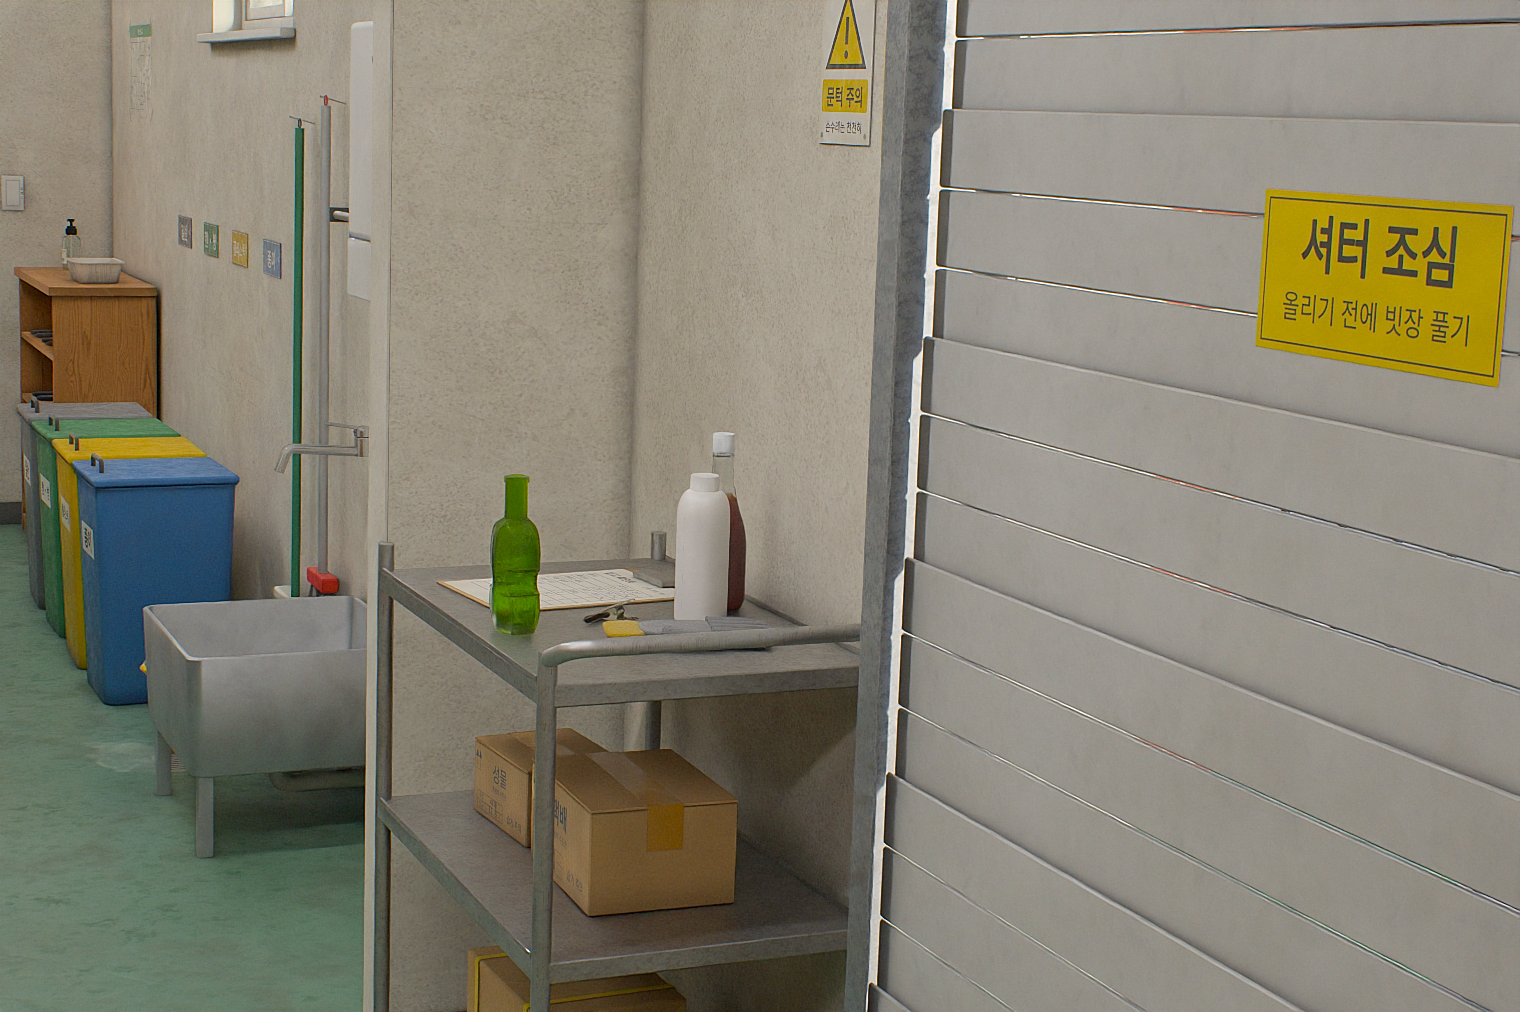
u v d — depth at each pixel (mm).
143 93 7867
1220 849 2193
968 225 2633
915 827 2723
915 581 2728
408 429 3704
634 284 3816
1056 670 2449
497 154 3692
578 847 3072
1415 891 1944
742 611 3279
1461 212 1899
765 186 3347
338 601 5446
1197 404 2223
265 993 4159
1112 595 2368
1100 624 2390
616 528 3871
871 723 2750
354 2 5363
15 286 8432
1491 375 1873
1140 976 2303
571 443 3816
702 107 3545
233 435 6726
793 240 3268
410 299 3673
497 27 3660
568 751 3408
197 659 4796
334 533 5690
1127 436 2334
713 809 3083
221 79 6721
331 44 5566
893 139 2653
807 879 3205
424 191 3655
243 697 4844
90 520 6067
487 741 3447
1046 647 2466
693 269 3597
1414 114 1965
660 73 3694
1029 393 2503
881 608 2719
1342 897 2031
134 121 8049
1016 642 2522
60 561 6747
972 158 2620
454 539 3763
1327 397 2063
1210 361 2221
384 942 3555
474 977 3477
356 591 5516
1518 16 1850
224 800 5290
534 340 3764
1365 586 2007
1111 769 2359
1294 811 2093
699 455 3599
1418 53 1958
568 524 3836
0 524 8535
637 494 3842
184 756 4904
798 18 3230
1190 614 2245
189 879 4749
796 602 3296
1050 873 2452
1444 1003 1916
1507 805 1841
